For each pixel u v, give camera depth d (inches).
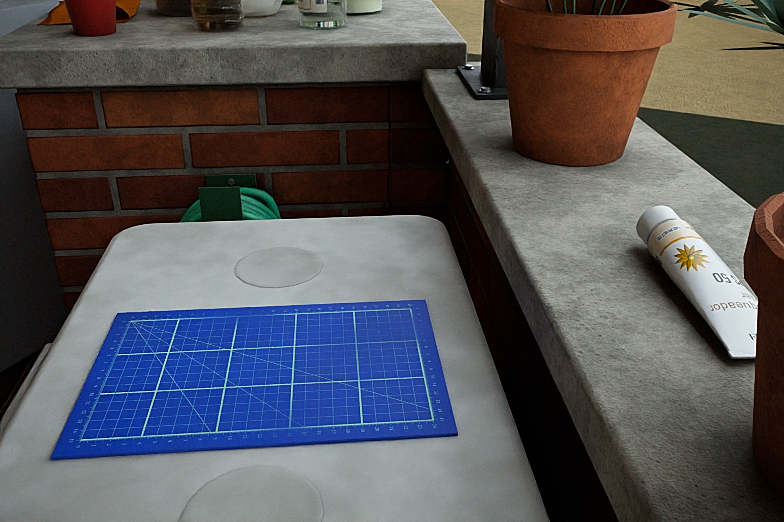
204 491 18.25
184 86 45.18
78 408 20.93
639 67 28.19
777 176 123.31
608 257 23.09
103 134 46.08
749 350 18.08
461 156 32.61
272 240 30.76
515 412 32.91
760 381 14.16
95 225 48.71
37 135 45.74
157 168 47.34
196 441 19.73
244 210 45.01
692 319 19.90
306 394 21.52
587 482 23.86
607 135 29.48
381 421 20.48
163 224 32.10
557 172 29.62
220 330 24.50
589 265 22.62
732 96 167.36
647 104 161.37
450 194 48.99
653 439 15.68
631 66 27.88
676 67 192.13
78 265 49.84
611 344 18.83
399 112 46.99
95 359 23.22
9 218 70.12
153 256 29.44
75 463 19.15
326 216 49.84
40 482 18.55
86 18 44.79
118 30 47.26
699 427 16.03
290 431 20.10
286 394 21.52
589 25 26.46
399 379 22.17
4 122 67.43
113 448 19.48
